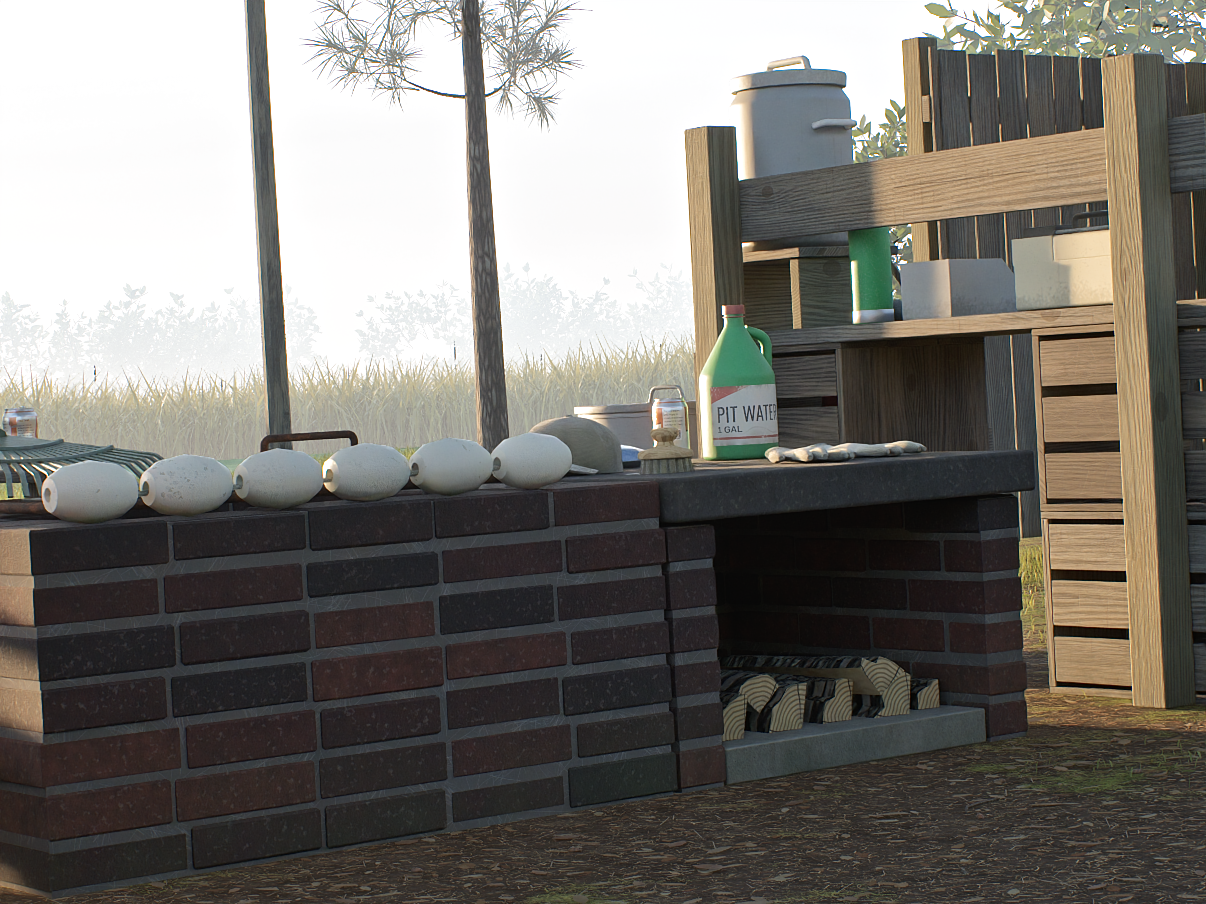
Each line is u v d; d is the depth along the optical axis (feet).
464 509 13.749
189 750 12.803
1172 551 17.046
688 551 14.606
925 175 18.800
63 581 12.445
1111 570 17.685
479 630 13.805
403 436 131.678
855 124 20.401
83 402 119.755
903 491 15.433
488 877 12.332
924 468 15.533
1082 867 11.802
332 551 13.298
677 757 14.558
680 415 16.958
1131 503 17.126
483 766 13.799
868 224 19.271
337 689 13.286
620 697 14.315
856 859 12.292
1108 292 17.925
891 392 19.874
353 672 13.342
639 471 15.885
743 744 14.891
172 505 12.899
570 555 14.130
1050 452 18.124
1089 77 32.624
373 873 12.598
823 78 20.410
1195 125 16.926
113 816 12.560
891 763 15.276
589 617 14.219
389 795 13.470
